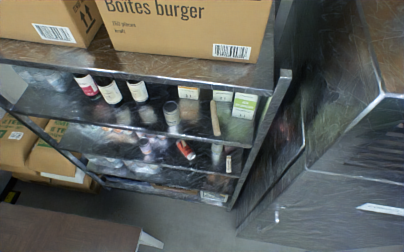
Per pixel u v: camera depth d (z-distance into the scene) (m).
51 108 1.104
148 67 0.740
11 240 1.246
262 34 0.647
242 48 0.697
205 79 0.713
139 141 1.334
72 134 1.488
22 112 1.096
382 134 0.409
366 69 0.380
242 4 0.584
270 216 1.090
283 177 0.780
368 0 0.441
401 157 0.463
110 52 0.777
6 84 2.012
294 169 0.679
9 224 1.287
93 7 0.784
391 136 0.410
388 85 0.337
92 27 0.794
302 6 0.824
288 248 2.017
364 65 0.387
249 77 0.716
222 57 0.737
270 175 0.962
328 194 0.715
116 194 2.266
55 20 0.707
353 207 0.782
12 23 0.748
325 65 0.549
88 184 2.094
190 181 1.736
